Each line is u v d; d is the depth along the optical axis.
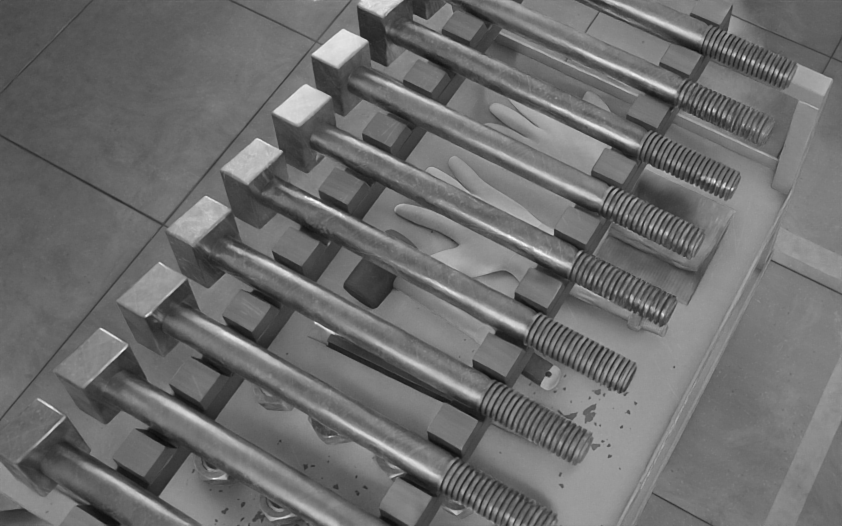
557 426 0.896
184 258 0.974
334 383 1.246
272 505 1.144
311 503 0.863
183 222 0.959
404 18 1.107
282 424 1.221
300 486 0.870
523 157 1.024
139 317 0.915
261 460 0.881
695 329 1.285
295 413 1.228
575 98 1.060
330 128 1.039
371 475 1.195
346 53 1.054
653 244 1.334
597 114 1.049
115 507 0.861
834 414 1.690
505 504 0.864
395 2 1.088
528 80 1.068
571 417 1.230
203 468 1.157
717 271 1.323
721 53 1.101
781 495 1.627
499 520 0.864
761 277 1.627
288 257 0.985
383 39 1.095
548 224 1.351
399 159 1.028
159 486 0.918
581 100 1.060
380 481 1.191
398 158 1.030
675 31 1.109
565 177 1.014
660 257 1.326
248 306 0.961
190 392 0.921
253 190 0.989
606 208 1.004
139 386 0.911
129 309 0.914
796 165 1.298
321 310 0.946
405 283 1.272
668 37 1.120
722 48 1.096
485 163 1.393
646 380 1.253
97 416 0.926
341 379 1.248
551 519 0.861
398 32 1.098
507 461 1.204
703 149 1.408
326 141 1.031
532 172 1.022
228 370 0.952
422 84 1.081
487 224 0.991
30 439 0.863
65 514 0.918
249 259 0.968
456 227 1.337
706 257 1.330
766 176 1.390
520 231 0.985
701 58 1.110
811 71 1.156
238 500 1.179
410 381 1.230
